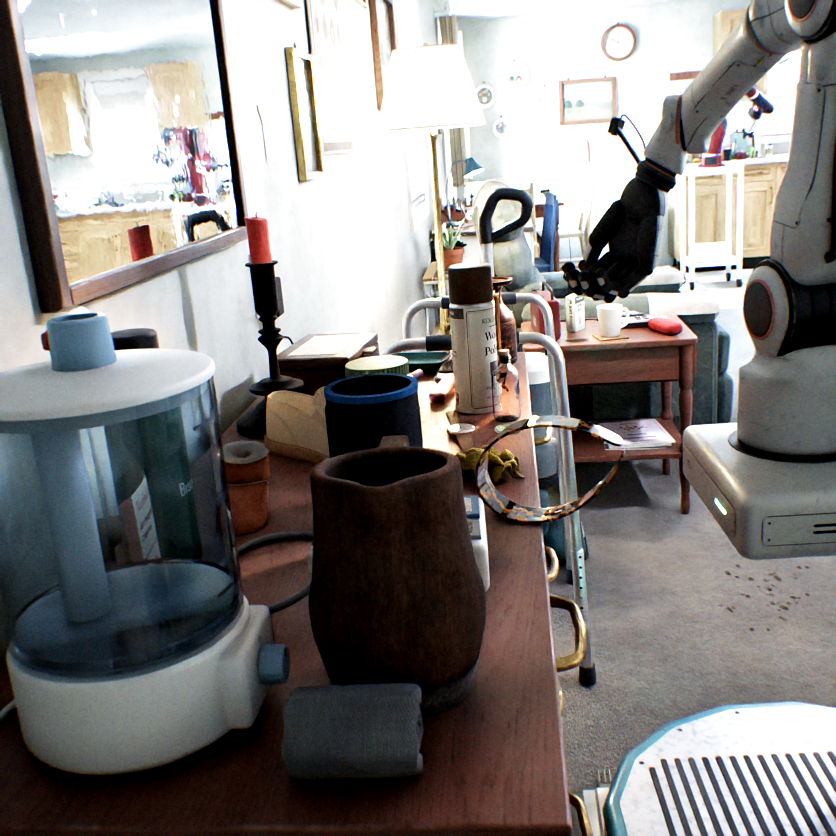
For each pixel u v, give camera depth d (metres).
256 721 0.692
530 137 8.572
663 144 1.420
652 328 3.135
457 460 0.676
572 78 8.399
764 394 1.163
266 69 1.881
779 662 2.278
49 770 0.654
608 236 1.531
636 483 3.491
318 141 2.287
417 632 0.646
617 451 3.180
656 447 3.173
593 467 3.691
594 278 1.563
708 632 2.437
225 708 0.655
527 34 8.331
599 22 8.252
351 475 0.718
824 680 2.192
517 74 8.421
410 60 2.940
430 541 0.644
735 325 6.007
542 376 2.788
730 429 1.293
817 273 1.099
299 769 0.605
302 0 2.259
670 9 8.172
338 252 2.572
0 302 0.862
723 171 7.096
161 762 0.631
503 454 1.151
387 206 3.666
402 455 0.722
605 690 2.222
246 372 1.638
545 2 7.573
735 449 1.213
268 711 0.703
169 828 0.590
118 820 0.599
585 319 3.398
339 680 0.684
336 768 0.603
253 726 0.686
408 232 4.384
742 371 1.200
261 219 1.354
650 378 3.062
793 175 1.097
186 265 1.361
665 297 3.508
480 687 0.712
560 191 8.680
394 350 2.065
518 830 0.566
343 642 0.659
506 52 8.388
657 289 4.194
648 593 2.665
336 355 1.488
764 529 1.061
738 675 2.239
